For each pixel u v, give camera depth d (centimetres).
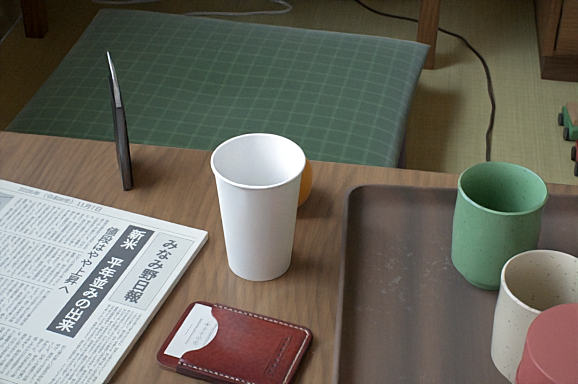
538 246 80.9
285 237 76.4
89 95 149.8
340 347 70.0
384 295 76.3
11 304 75.2
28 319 73.9
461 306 75.3
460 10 201.6
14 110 171.5
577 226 83.0
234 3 203.8
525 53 187.5
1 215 83.8
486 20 198.1
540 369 53.5
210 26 168.0
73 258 79.4
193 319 74.0
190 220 84.4
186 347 71.8
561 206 84.2
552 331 55.7
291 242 77.9
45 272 78.1
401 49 163.5
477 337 72.7
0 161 91.2
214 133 141.5
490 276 74.7
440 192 84.7
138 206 85.9
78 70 156.5
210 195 87.2
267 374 69.4
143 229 82.3
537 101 173.9
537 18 185.4
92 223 82.9
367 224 83.2
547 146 162.9
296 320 74.9
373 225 83.1
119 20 170.8
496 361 68.3
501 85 178.2
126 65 156.9
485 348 71.9
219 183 73.8
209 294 77.1
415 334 73.0
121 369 70.9
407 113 150.8
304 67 156.3
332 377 70.3
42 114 146.6
